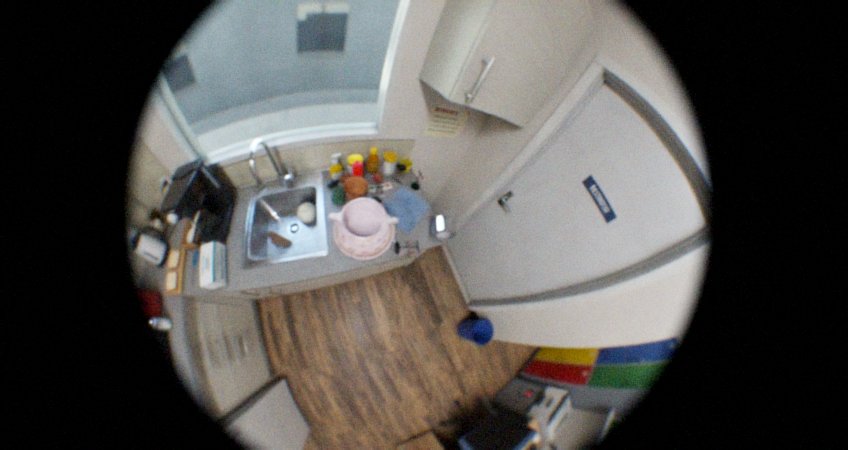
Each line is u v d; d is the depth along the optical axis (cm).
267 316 83.2
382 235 58.5
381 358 99.8
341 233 54.1
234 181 50.4
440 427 62.4
